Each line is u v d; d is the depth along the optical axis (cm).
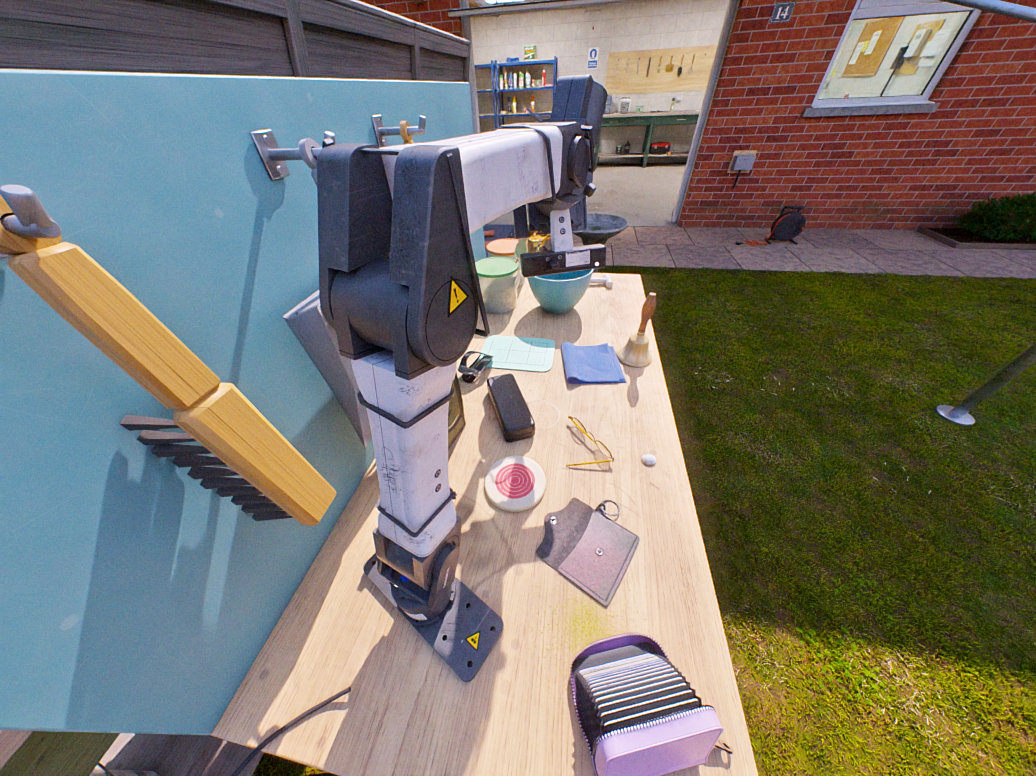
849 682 97.3
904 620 107.4
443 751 32.3
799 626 107.7
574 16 617.6
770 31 293.1
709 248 352.7
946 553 121.6
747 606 111.7
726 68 312.8
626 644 37.7
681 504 50.2
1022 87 288.9
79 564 23.2
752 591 115.5
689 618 39.5
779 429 167.6
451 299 20.7
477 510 50.8
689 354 216.6
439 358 21.5
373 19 82.6
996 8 119.2
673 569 43.6
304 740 33.3
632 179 623.3
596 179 636.2
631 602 41.0
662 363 211.3
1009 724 89.8
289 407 39.6
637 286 104.9
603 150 745.0
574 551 45.4
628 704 29.3
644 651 37.2
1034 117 299.1
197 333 29.1
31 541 20.9
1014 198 317.7
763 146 345.1
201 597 31.5
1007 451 153.2
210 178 29.0
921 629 105.3
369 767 31.7
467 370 71.9
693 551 45.2
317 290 42.1
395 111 55.2
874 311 246.8
